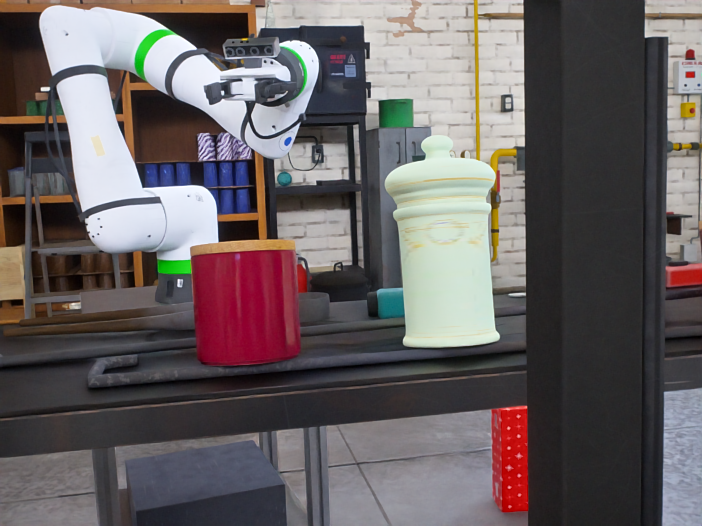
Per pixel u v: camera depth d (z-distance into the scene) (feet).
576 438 1.117
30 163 11.383
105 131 4.905
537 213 1.153
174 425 2.290
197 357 2.512
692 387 2.619
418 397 2.431
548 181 1.110
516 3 15.921
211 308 2.426
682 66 16.545
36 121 12.554
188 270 5.319
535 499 1.221
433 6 15.578
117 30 5.156
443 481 7.323
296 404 2.356
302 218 15.528
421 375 2.421
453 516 6.590
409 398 2.425
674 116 16.877
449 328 2.550
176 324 3.199
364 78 13.871
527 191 1.184
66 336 3.175
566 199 1.074
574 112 1.062
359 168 15.659
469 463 7.737
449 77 15.801
